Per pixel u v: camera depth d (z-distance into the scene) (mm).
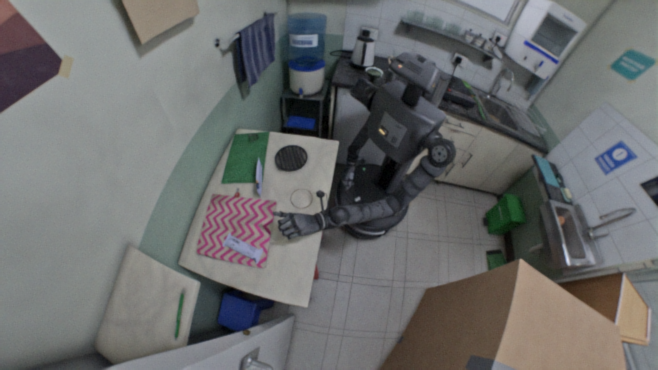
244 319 917
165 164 557
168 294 353
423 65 570
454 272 1395
